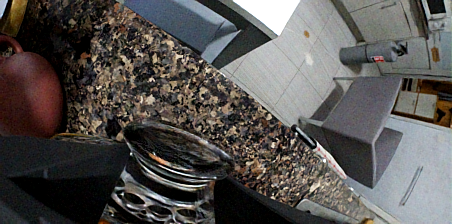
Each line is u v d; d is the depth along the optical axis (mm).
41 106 68
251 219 53
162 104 134
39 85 65
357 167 794
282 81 1150
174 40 124
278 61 1108
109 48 111
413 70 940
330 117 948
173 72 130
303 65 1165
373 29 922
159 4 581
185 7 613
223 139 154
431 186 420
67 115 111
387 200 786
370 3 731
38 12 72
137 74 123
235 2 133
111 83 119
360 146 656
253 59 1063
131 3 546
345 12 1082
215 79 140
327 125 919
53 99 80
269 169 176
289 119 1237
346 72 1311
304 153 185
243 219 57
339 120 858
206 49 775
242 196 66
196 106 141
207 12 641
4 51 60
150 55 122
